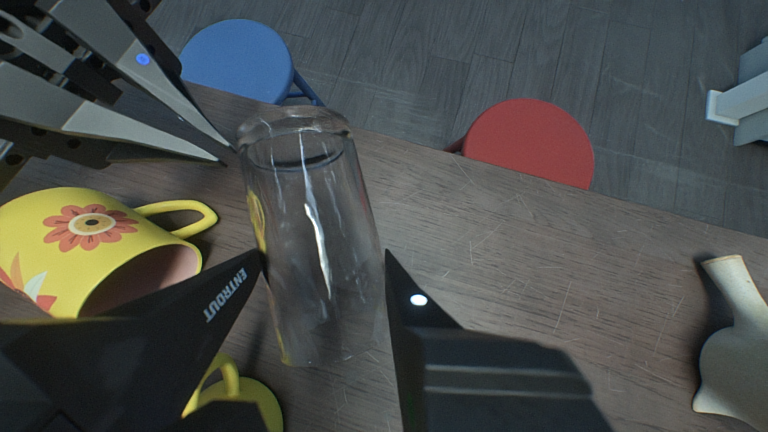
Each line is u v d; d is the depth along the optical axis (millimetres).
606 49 1106
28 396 54
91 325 61
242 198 251
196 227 228
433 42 1128
